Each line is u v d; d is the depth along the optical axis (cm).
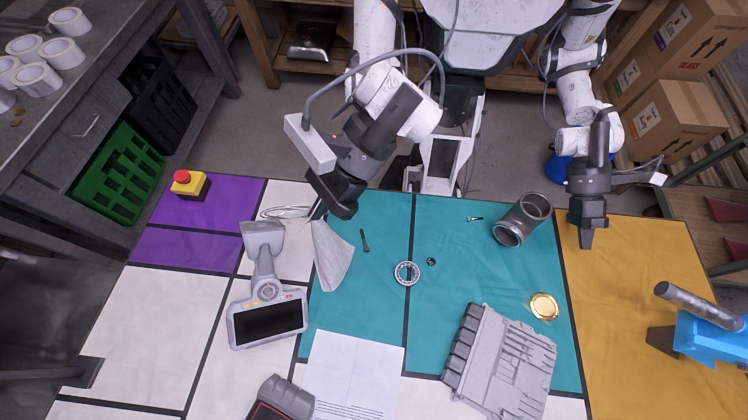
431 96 82.4
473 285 72.8
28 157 89.2
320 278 73.0
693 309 51.2
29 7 108.8
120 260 151.4
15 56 98.0
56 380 111.3
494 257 76.1
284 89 210.3
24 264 131.6
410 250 76.7
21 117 92.0
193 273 73.3
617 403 61.8
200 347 65.7
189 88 184.1
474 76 72.9
